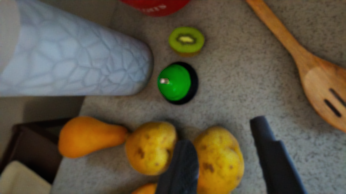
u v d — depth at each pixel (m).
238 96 0.340
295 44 0.308
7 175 0.790
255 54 0.341
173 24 0.416
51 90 0.272
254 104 0.329
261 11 0.338
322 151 0.288
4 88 0.231
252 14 0.355
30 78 0.238
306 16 0.322
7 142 0.893
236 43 0.357
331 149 0.285
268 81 0.327
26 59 0.225
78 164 0.449
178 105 0.381
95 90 0.326
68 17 0.279
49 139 0.753
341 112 0.278
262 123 0.151
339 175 0.279
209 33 0.381
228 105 0.344
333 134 0.287
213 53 0.371
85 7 1.022
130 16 0.466
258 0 0.343
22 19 0.224
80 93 0.316
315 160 0.290
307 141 0.296
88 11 1.039
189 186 0.148
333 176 0.281
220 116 0.347
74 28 0.273
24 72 0.230
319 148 0.290
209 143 0.284
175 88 0.342
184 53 0.349
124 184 0.397
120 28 0.472
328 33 0.308
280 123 0.311
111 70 0.322
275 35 0.324
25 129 0.801
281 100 0.315
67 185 0.450
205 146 0.283
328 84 0.290
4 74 0.219
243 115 0.333
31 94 0.265
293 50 0.308
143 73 0.389
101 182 0.418
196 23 0.395
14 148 0.832
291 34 0.326
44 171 0.757
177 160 0.153
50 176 0.742
